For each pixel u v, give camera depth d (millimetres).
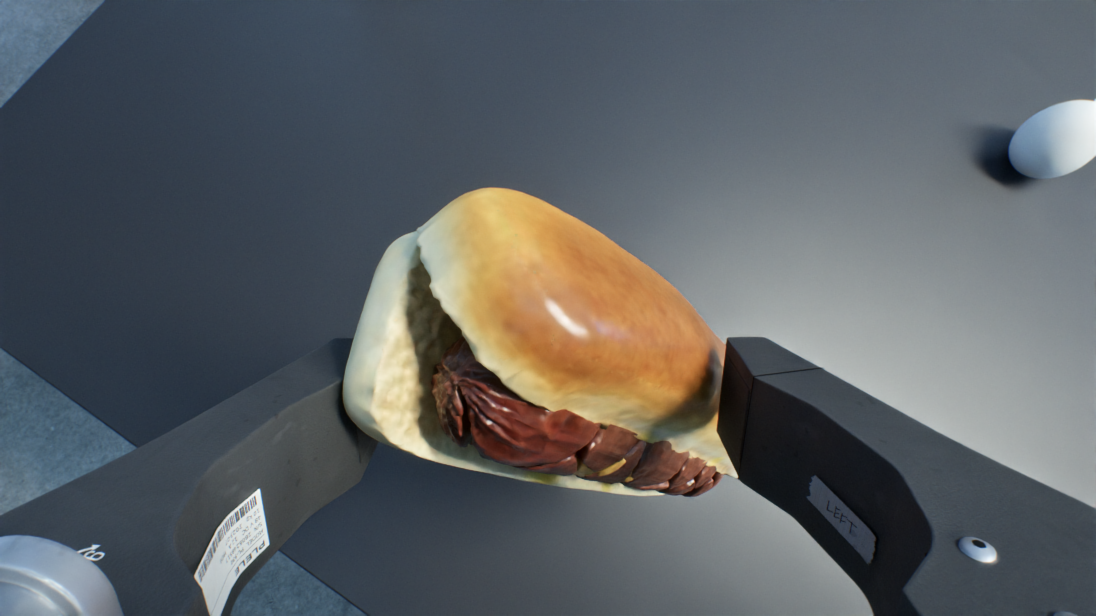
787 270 385
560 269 106
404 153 396
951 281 386
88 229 378
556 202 391
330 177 390
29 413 1080
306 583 1031
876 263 388
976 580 70
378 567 340
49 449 1067
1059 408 370
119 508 83
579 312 104
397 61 410
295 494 114
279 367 363
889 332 378
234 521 98
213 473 93
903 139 408
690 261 385
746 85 414
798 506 115
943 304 383
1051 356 377
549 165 396
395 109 402
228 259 377
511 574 341
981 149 408
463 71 410
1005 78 420
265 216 383
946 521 80
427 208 388
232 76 404
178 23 412
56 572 59
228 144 394
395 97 404
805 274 385
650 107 408
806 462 112
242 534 100
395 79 407
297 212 385
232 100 400
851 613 341
